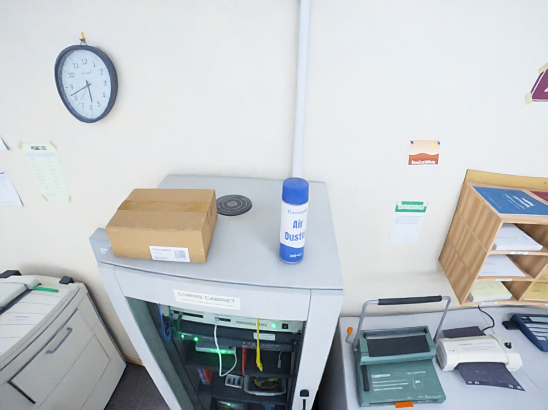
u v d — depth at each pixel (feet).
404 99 3.045
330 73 2.985
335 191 3.638
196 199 2.430
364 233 3.904
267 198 3.109
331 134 3.308
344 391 3.543
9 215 4.199
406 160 3.387
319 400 5.602
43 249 4.556
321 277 2.109
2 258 4.746
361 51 2.840
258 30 2.799
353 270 4.215
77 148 3.515
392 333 3.820
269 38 2.838
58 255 4.594
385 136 3.271
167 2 2.635
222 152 3.478
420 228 3.822
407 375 3.347
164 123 3.329
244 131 3.346
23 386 3.418
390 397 3.085
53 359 3.747
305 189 1.967
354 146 3.356
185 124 3.330
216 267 2.155
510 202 2.921
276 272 2.143
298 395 2.759
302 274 2.133
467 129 3.119
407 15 2.585
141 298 2.129
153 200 2.384
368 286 4.361
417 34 2.672
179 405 3.243
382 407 3.129
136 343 2.505
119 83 3.084
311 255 2.327
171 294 2.062
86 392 4.462
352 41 2.796
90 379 4.547
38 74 3.032
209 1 2.641
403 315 4.571
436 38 2.663
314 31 2.776
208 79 3.073
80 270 4.722
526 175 3.327
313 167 3.508
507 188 3.310
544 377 3.495
